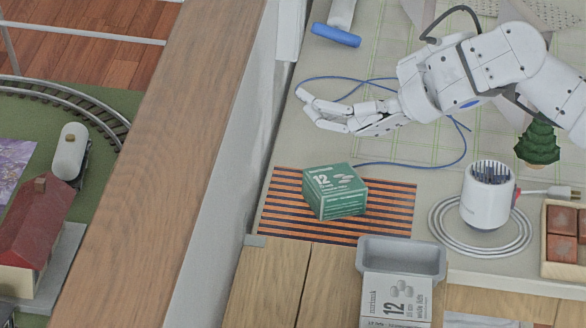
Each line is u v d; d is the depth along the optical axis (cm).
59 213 214.6
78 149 230.4
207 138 177.7
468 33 208.5
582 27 277.5
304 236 219.9
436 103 216.2
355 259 209.9
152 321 150.2
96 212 164.5
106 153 241.6
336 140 241.5
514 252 219.4
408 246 209.3
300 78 256.5
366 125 217.7
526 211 228.7
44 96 253.0
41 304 208.4
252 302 200.9
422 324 192.6
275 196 227.7
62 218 214.4
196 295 178.3
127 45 413.3
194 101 184.2
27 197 215.2
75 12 426.7
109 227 162.4
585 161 240.9
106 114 251.0
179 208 166.0
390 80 257.6
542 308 221.2
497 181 219.3
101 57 407.3
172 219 164.3
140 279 155.5
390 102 212.5
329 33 264.5
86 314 150.5
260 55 213.7
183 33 197.7
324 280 205.6
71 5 429.9
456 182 233.9
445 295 204.7
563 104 204.8
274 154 237.1
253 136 218.2
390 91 254.7
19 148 241.1
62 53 407.8
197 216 167.6
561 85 204.8
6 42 333.0
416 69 211.0
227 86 187.5
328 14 275.6
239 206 211.7
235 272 206.0
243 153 208.3
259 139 227.0
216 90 186.6
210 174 174.0
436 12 278.6
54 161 227.9
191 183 170.0
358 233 221.3
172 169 172.1
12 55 337.8
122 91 257.2
